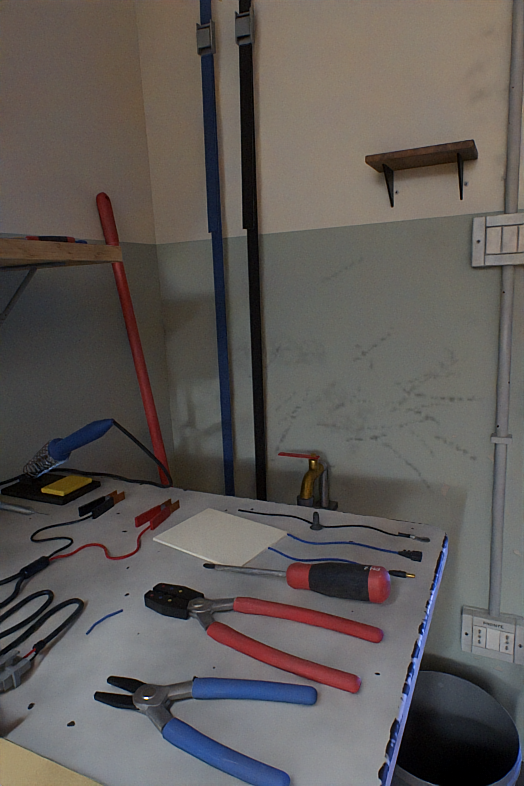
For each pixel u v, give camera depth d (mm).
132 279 1136
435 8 877
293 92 1004
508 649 1006
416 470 1050
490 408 966
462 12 862
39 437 928
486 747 987
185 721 366
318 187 1020
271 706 375
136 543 628
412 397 1024
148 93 1136
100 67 1025
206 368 1214
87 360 1025
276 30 994
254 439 1157
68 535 658
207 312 1183
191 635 457
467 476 1009
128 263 1122
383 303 1011
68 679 412
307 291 1072
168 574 556
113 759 339
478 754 1005
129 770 331
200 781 321
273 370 1141
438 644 1105
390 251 986
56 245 632
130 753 343
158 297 1221
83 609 502
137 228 1144
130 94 1106
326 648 432
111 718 372
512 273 888
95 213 1029
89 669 422
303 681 397
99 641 455
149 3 1093
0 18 827
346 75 957
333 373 1084
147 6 1096
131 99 1109
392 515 1091
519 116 839
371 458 1085
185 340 1223
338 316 1055
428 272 965
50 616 494
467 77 877
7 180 850
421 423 1026
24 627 479
